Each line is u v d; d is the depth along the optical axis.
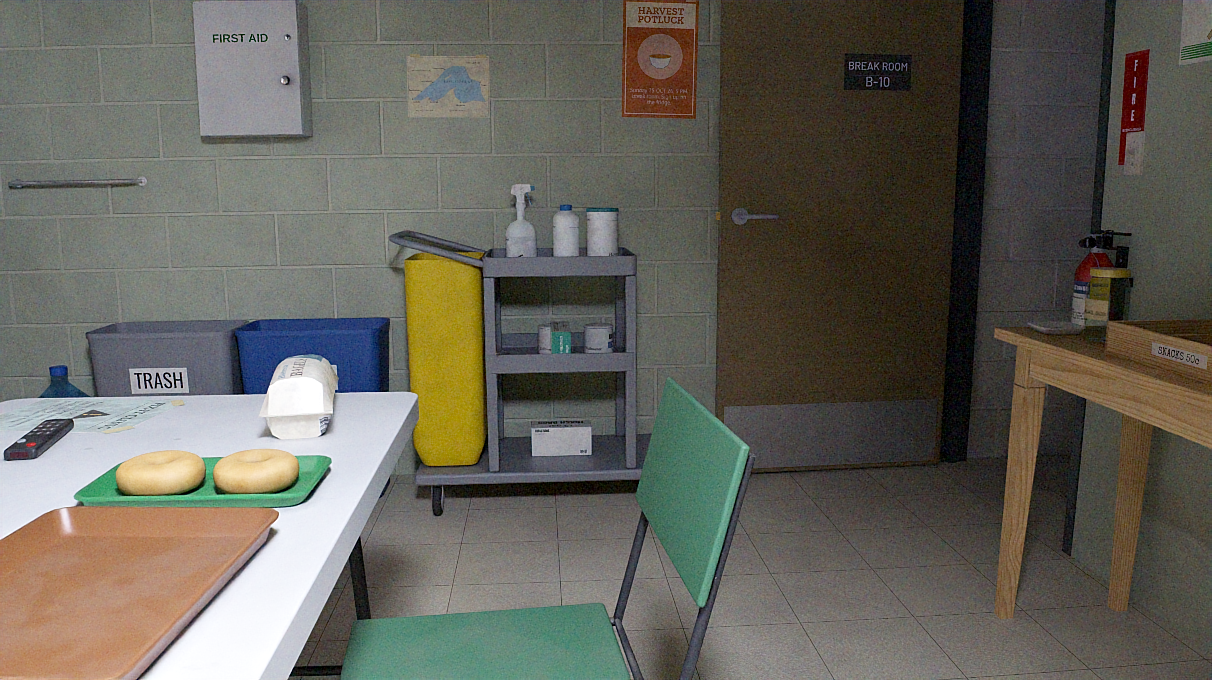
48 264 3.281
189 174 3.265
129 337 3.046
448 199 3.350
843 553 2.738
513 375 3.483
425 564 2.677
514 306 3.437
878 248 3.396
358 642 1.300
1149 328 1.875
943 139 3.352
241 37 3.056
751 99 3.247
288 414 1.311
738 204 3.307
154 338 3.053
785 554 2.736
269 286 3.356
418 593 2.483
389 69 3.255
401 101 3.279
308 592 0.837
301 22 3.115
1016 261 3.553
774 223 3.334
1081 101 3.460
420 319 2.975
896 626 2.274
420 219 3.355
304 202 3.313
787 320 3.404
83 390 3.370
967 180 3.425
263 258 3.337
